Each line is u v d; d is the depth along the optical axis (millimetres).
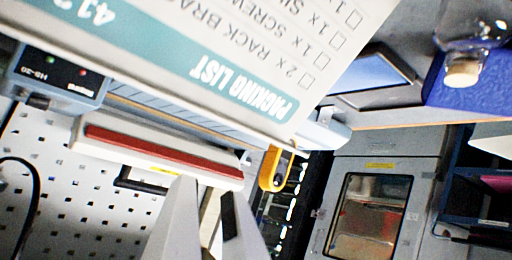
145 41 151
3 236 564
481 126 1363
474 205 2300
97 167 644
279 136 221
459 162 2099
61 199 612
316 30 187
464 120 449
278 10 171
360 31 201
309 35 187
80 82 428
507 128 1261
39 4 127
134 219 695
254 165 858
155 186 603
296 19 178
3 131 540
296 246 2455
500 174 1670
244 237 149
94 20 138
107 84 448
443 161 1965
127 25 144
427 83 308
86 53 143
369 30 204
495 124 1312
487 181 1814
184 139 668
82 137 513
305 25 182
